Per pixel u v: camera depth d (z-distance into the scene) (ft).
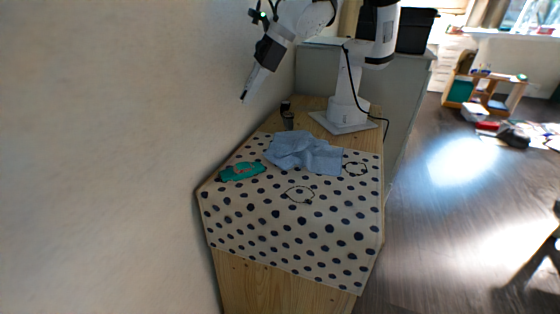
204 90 1.826
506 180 6.639
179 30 1.473
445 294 3.944
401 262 4.405
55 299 1.097
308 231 1.703
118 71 1.161
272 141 2.596
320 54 3.628
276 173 2.131
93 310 1.296
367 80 3.611
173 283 1.951
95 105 1.091
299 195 1.898
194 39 1.612
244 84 2.424
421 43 3.199
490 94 10.488
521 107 11.671
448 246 4.736
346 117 2.894
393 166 4.197
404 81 3.464
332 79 3.761
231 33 2.017
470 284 4.102
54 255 1.055
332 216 1.728
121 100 1.206
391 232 4.975
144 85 1.315
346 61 2.648
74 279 1.162
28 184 0.916
